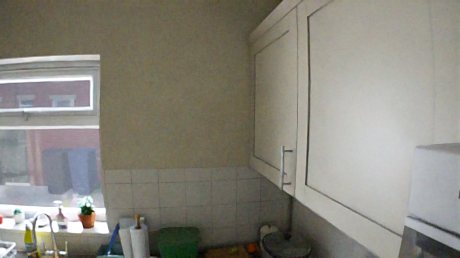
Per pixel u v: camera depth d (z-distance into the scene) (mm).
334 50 653
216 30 1370
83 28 1189
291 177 916
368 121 534
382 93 488
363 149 551
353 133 587
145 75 1294
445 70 331
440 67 340
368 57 524
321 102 730
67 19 1160
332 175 674
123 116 1281
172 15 1304
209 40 1365
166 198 1359
